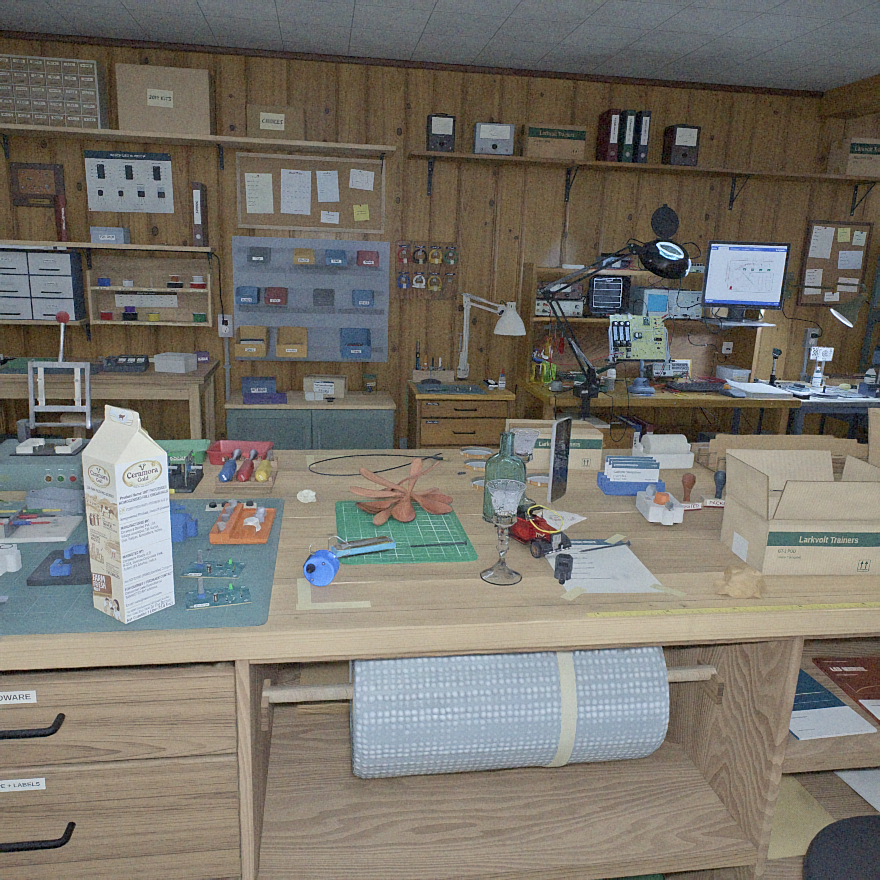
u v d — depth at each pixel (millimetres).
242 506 1326
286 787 1307
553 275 4058
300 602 1012
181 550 1168
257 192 3728
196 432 3459
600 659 1187
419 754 1142
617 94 3876
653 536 1308
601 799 1306
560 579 1089
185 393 3419
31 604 976
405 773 1180
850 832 991
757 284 3637
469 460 1736
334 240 3837
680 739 1464
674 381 3917
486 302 3649
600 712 1168
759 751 1200
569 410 3843
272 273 3832
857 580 1152
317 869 1136
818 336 4270
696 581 1128
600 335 3979
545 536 1183
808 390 3834
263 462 1515
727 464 1255
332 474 1593
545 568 1155
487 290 4026
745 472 1192
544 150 3694
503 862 1162
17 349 3755
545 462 1699
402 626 959
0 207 3589
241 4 2930
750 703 1225
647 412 4333
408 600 1031
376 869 1140
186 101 3386
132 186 3648
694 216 4092
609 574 1140
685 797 1318
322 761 1377
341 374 4022
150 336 3833
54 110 3380
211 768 1002
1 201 3583
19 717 946
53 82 3359
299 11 2990
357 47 3480
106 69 3512
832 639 1548
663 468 1740
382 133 3756
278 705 1542
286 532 1265
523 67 3734
